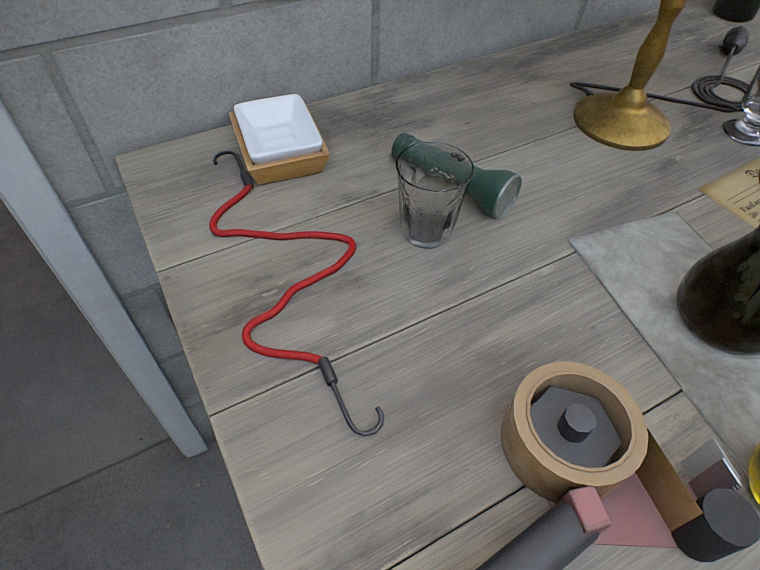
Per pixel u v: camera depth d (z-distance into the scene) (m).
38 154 0.625
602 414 0.420
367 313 0.519
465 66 0.824
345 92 0.776
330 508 0.402
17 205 0.643
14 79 0.559
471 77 0.804
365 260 0.563
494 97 0.770
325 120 0.724
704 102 0.775
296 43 0.685
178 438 1.201
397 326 0.510
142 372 0.974
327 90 0.759
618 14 0.944
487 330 0.509
